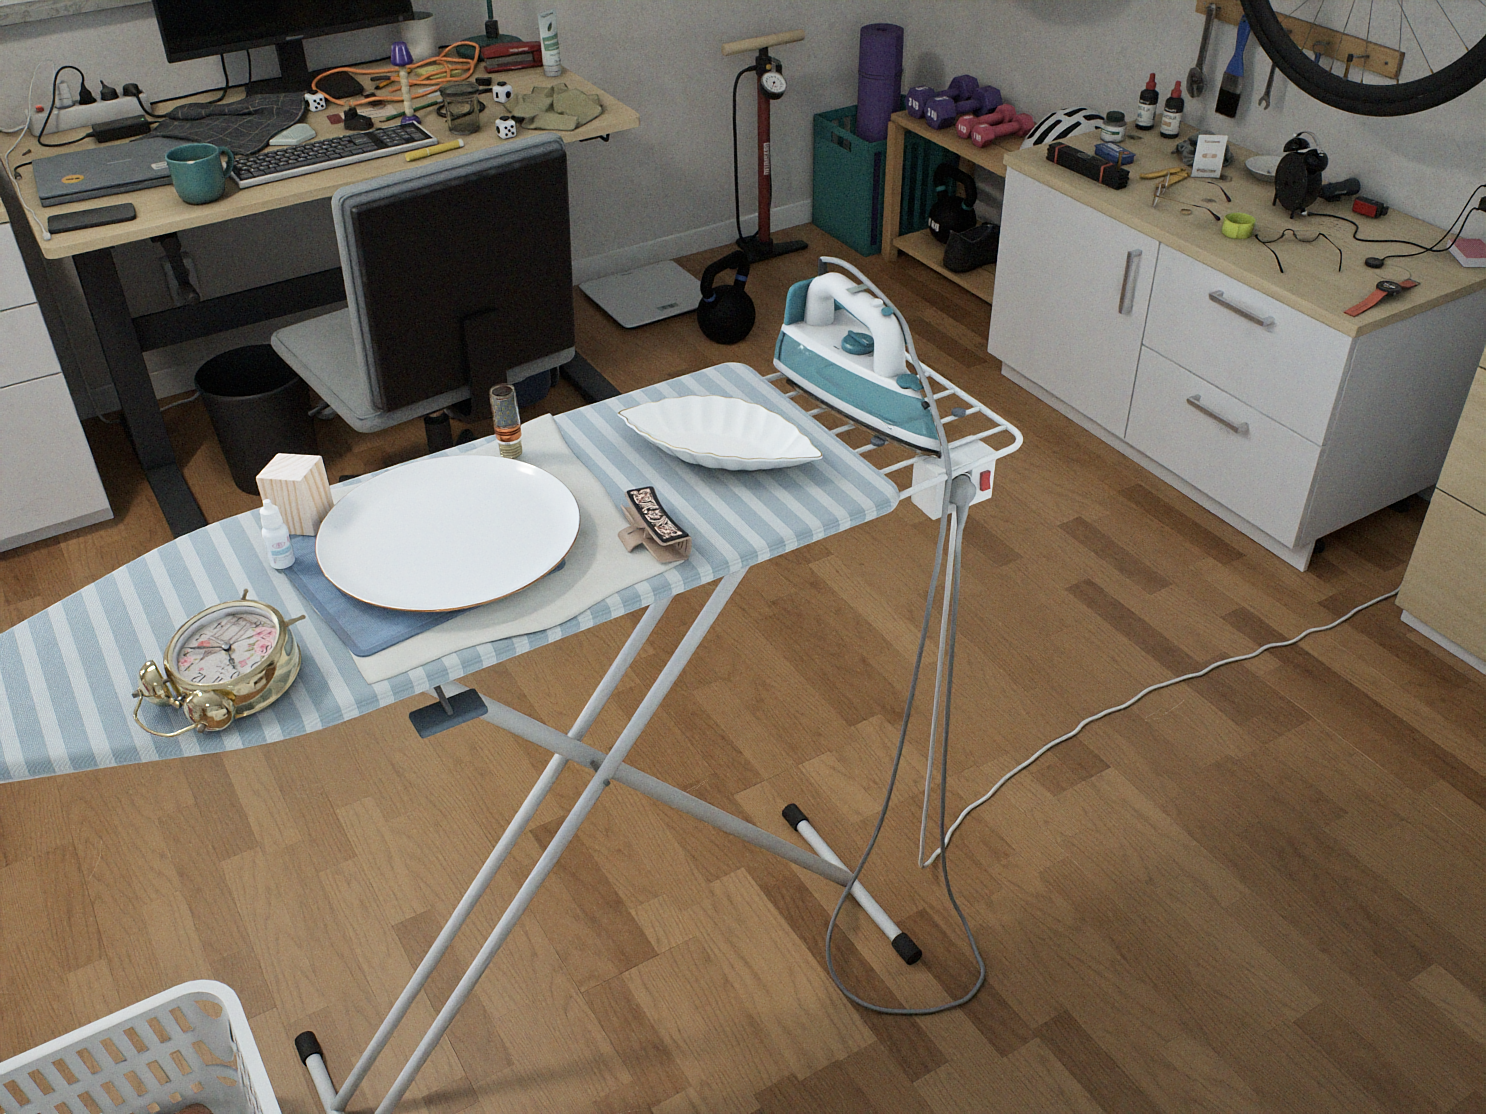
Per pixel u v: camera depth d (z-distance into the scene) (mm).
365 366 2397
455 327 2432
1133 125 3233
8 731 1224
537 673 2613
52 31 2901
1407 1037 1973
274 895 2202
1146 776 2384
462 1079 1941
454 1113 1899
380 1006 2037
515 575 1373
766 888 2207
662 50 3672
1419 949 2092
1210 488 2896
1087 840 2273
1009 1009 2020
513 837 1773
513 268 2438
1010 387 3428
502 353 2508
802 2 3819
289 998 2049
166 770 2423
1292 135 3026
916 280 3901
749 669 2615
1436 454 2868
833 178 4027
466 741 2472
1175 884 2198
